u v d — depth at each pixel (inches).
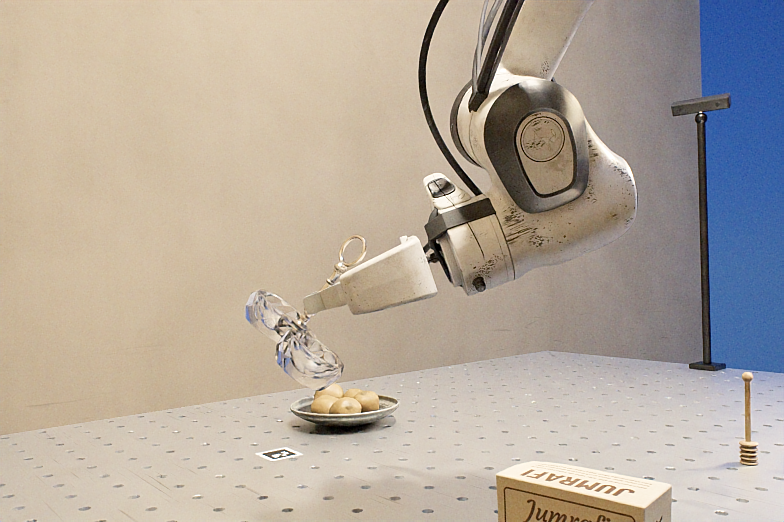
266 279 63.31
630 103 102.32
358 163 70.28
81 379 53.01
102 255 54.21
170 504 26.94
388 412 39.17
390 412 39.40
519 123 21.26
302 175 66.02
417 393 50.31
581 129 21.75
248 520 25.04
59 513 26.14
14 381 50.12
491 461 32.16
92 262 53.73
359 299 20.79
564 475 13.94
